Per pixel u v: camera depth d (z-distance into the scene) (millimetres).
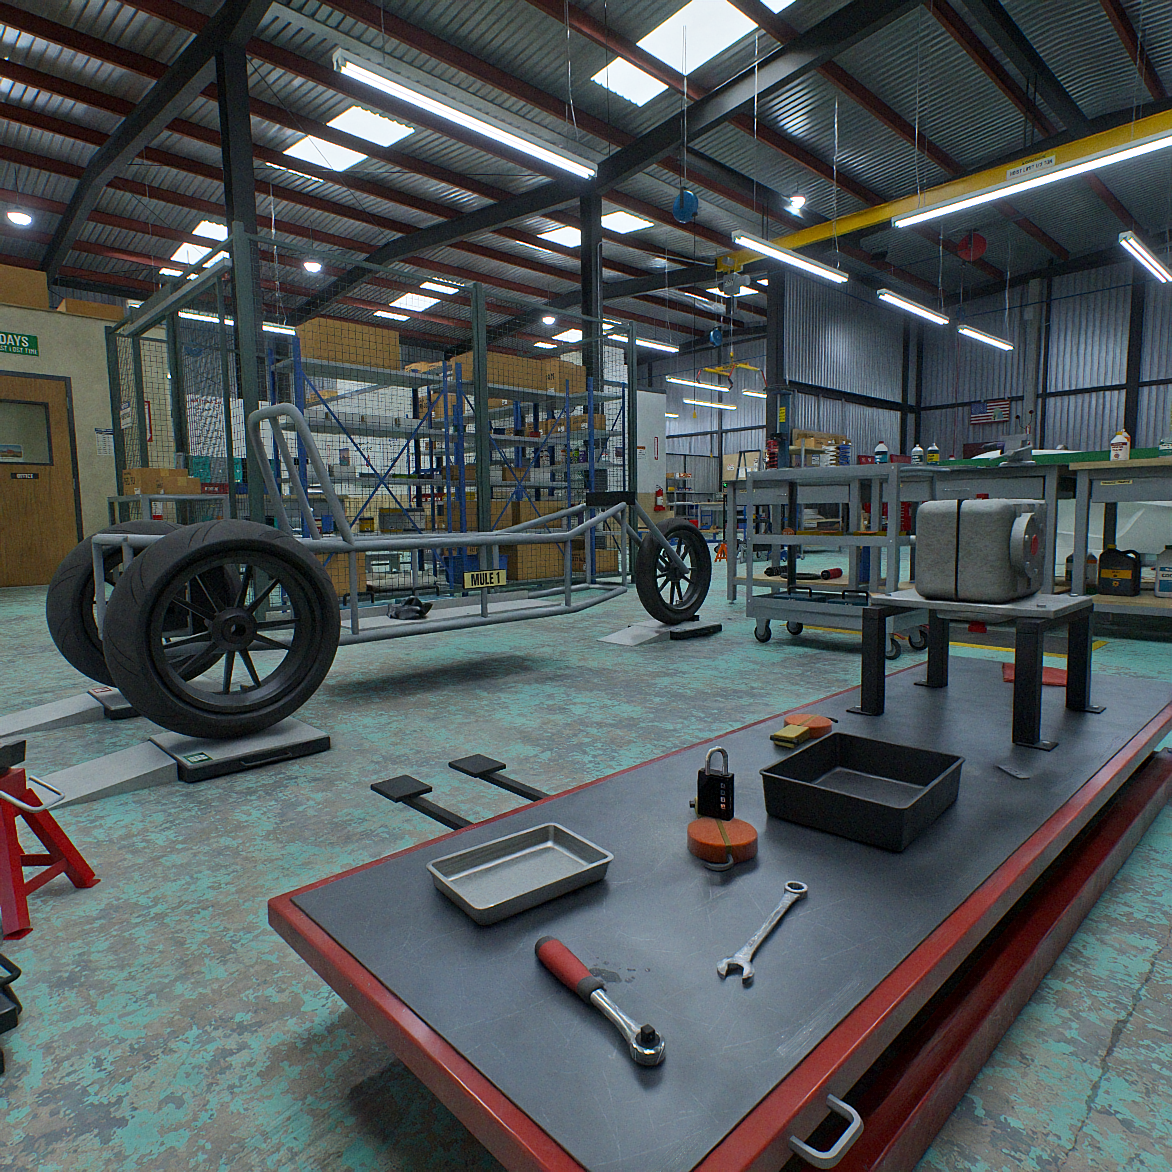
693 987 757
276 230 14493
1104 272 16258
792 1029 696
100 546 2439
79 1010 1055
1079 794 1260
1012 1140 819
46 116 10794
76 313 8493
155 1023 1023
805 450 11463
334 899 940
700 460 23066
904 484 4482
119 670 1921
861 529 14398
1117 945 1174
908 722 1676
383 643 3975
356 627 2573
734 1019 710
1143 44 9415
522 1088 629
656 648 3715
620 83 9452
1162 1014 1018
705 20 8471
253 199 7768
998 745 1509
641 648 3720
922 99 10333
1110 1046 958
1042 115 10992
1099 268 16298
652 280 16970
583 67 9132
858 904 911
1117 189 13661
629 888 955
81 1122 863
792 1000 736
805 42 8572
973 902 920
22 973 1144
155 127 9612
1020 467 4024
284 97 9824
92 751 2213
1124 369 16097
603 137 10256
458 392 5699
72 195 13197
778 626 4362
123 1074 933
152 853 1534
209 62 7929
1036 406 17335
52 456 7703
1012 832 1108
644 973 780
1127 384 16010
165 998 1075
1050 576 3954
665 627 4062
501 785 1502
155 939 1224
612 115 10110
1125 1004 1037
